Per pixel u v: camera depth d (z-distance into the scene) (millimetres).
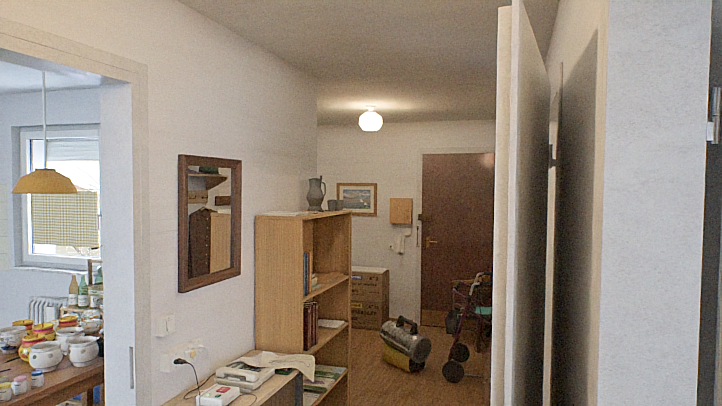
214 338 2275
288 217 2521
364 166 5880
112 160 1779
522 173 1048
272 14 2129
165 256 1945
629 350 792
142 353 1819
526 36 1052
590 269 993
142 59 1805
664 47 760
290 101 2980
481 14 2110
